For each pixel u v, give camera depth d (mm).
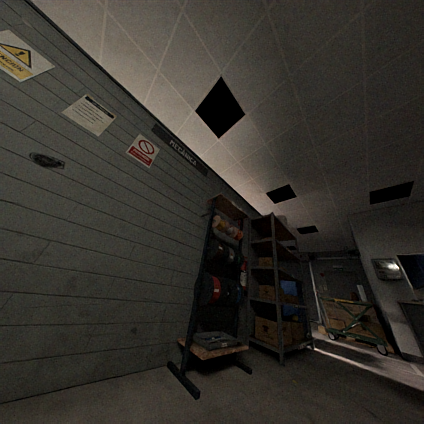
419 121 1773
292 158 2501
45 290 674
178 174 1480
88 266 804
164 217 1234
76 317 723
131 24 1449
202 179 1750
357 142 2101
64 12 1449
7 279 608
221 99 1890
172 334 1040
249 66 1582
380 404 957
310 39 1358
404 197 2867
